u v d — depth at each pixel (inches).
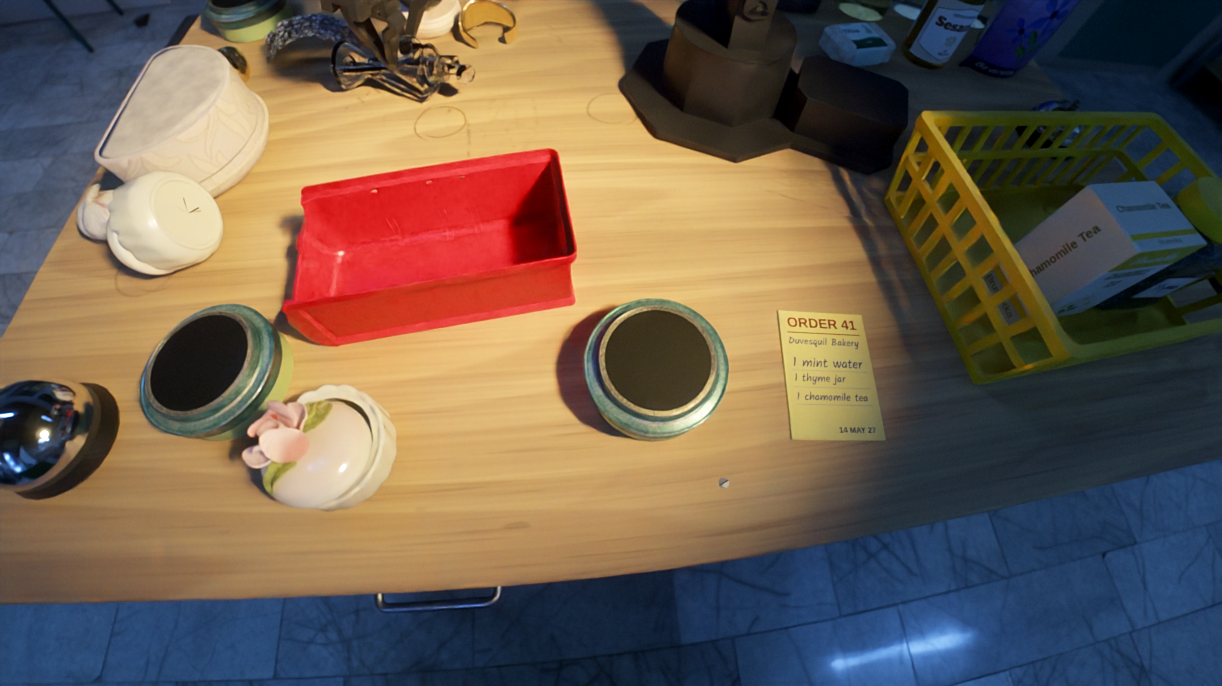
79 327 13.20
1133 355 14.95
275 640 33.70
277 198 16.07
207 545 10.68
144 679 31.42
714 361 12.31
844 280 15.69
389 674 33.35
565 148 17.85
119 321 13.40
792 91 18.88
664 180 17.33
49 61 67.11
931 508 12.22
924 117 14.22
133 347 13.02
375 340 13.70
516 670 34.20
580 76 20.04
